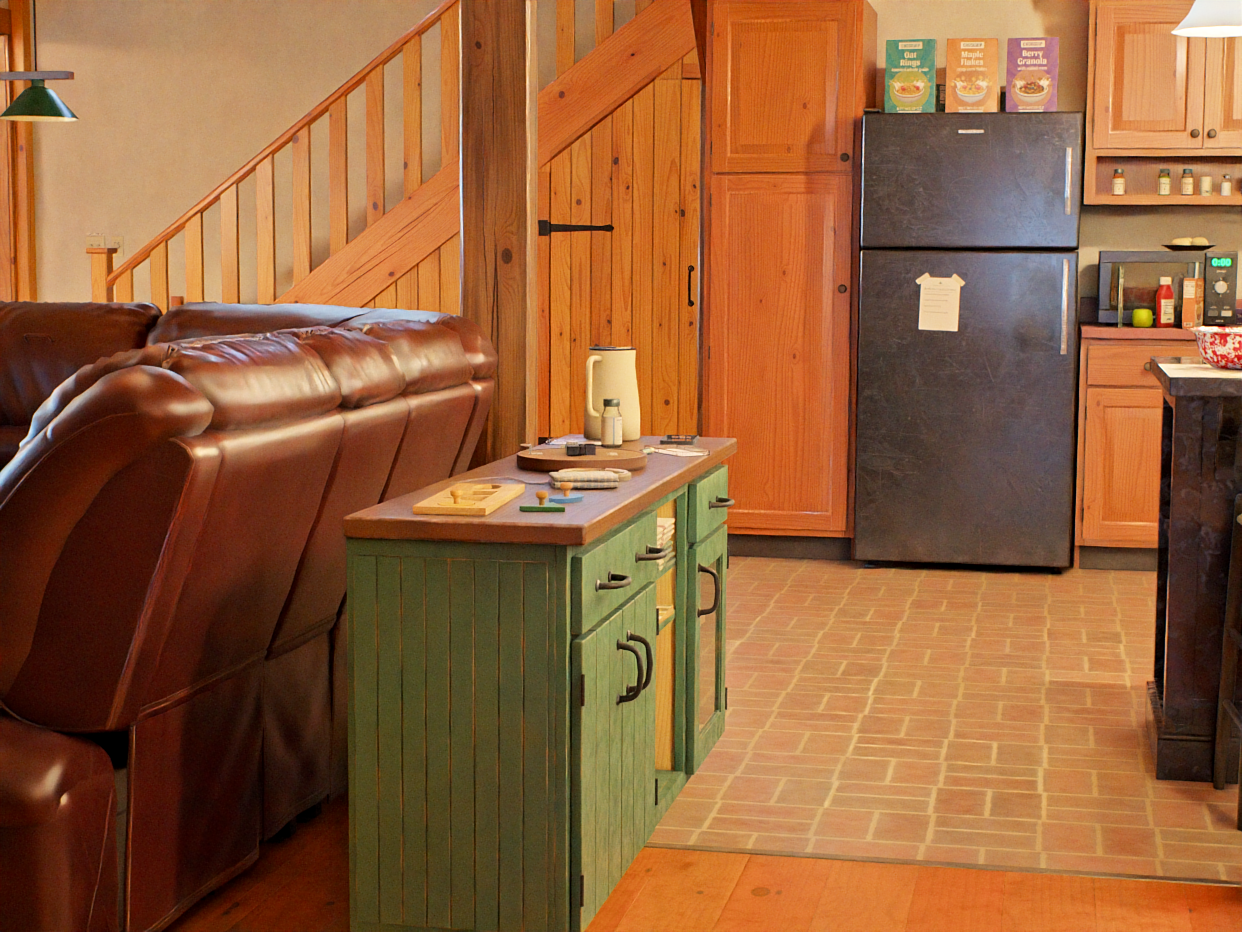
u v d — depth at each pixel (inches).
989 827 166.81
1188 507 179.83
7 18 454.76
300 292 411.32
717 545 178.56
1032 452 294.84
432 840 129.91
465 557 127.62
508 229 198.45
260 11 447.99
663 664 168.92
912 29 321.88
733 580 292.01
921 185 294.19
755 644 244.30
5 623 121.84
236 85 450.89
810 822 167.96
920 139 293.55
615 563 136.66
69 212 462.23
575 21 433.77
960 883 151.91
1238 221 314.71
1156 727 184.87
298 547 144.21
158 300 418.07
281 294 453.76
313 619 155.24
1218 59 300.15
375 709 129.79
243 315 216.06
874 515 300.53
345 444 145.78
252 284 454.93
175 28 452.46
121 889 129.45
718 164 305.96
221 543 128.11
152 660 124.31
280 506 136.52
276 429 132.28
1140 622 260.49
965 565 307.40
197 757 137.05
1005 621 260.63
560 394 402.00
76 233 462.40
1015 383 294.33
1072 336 291.99
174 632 126.58
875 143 294.93
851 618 262.12
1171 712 181.97
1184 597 180.70
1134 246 318.30
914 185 294.40
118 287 419.59
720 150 305.68
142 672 123.36
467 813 129.23
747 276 306.85
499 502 132.99
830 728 201.28
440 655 128.51
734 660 234.62
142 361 124.00
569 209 397.79
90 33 456.73
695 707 169.62
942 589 285.24
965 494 297.46
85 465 119.47
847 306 304.16
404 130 403.57
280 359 134.50
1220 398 174.98
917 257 295.37
